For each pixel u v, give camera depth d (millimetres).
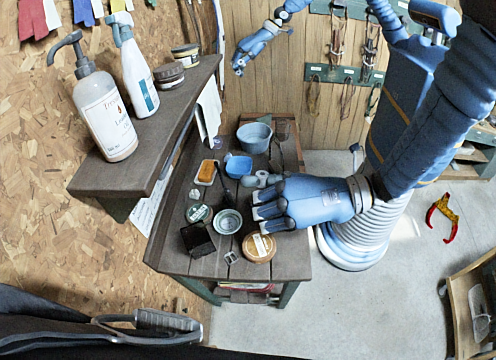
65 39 145
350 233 1142
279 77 1614
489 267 817
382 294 1155
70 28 213
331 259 1315
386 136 732
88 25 243
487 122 1147
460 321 690
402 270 1239
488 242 1123
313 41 1340
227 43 1403
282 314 1176
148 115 393
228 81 1665
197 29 709
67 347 63
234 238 651
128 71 316
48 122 229
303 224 387
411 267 1236
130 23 280
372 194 385
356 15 1091
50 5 125
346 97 1686
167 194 694
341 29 1193
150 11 472
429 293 1053
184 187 811
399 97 623
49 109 226
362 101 1691
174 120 375
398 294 1124
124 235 465
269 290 1049
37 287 180
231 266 589
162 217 646
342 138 2044
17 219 167
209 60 657
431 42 429
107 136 262
